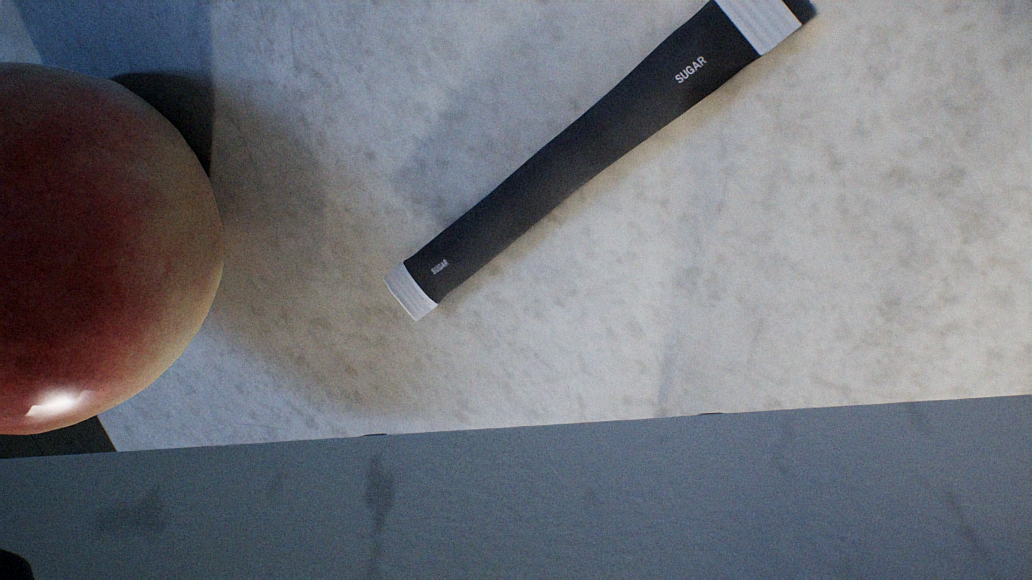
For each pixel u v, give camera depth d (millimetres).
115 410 349
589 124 192
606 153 193
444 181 225
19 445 2509
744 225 194
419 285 237
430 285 235
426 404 267
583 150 195
